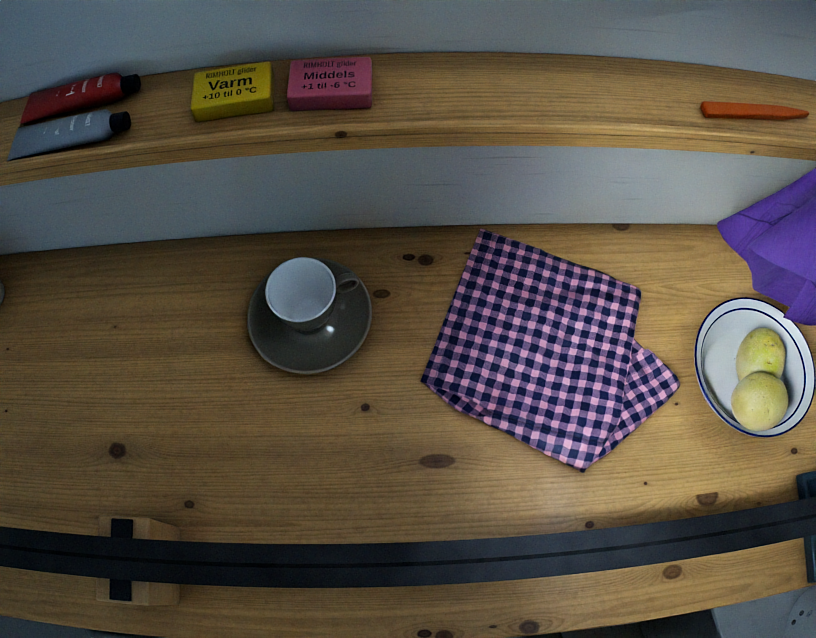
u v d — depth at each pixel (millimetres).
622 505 698
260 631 653
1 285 812
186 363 774
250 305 778
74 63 531
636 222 841
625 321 770
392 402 752
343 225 837
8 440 737
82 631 1250
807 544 656
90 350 783
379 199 784
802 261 492
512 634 648
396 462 725
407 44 549
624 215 824
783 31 500
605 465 717
